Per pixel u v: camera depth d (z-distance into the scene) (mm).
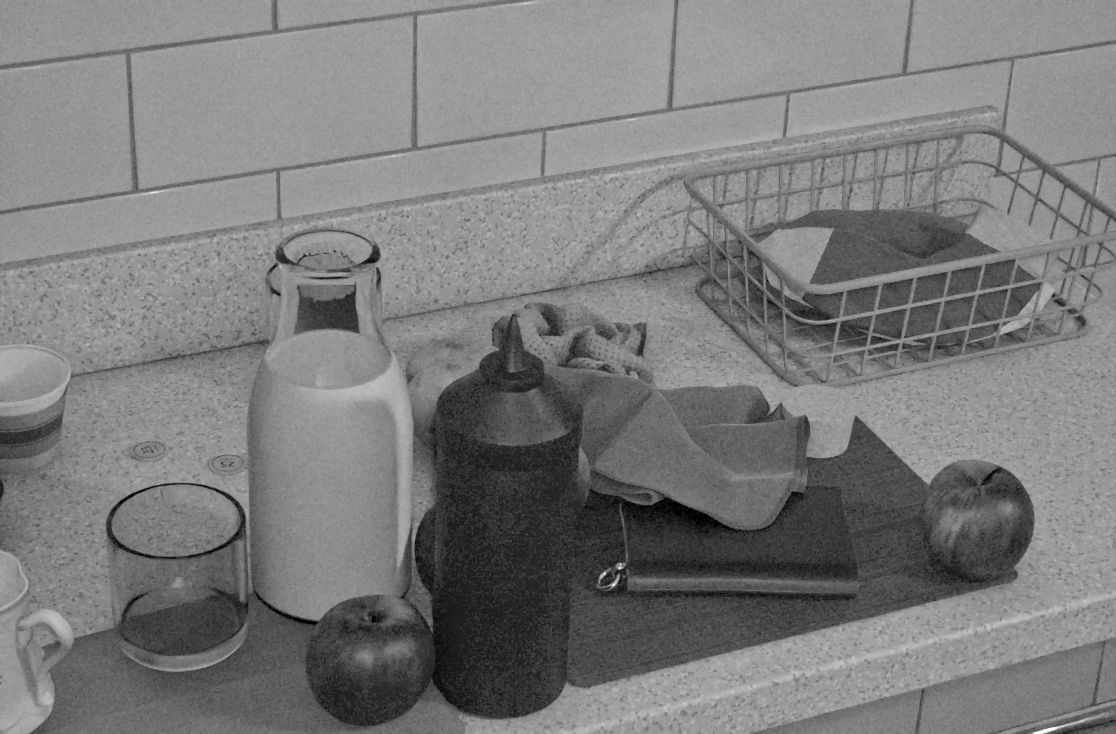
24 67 1562
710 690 1394
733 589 1461
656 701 1383
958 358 1735
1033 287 1752
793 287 1646
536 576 1317
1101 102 1962
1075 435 1655
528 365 1289
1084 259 2041
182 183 1651
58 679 1372
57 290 1633
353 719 1328
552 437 1275
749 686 1400
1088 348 1762
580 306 1720
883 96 1865
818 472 1597
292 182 1684
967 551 1468
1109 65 1947
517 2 1692
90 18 1563
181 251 1658
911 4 1836
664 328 1763
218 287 1684
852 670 1427
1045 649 1491
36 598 1446
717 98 1801
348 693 1314
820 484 1584
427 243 1739
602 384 1609
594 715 1370
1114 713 1463
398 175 1718
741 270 1717
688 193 1815
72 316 1648
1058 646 1495
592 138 1772
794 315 1661
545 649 1348
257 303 1704
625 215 1801
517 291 1793
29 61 1560
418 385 1574
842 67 1836
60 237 1630
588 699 1382
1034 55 1911
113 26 1573
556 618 1344
